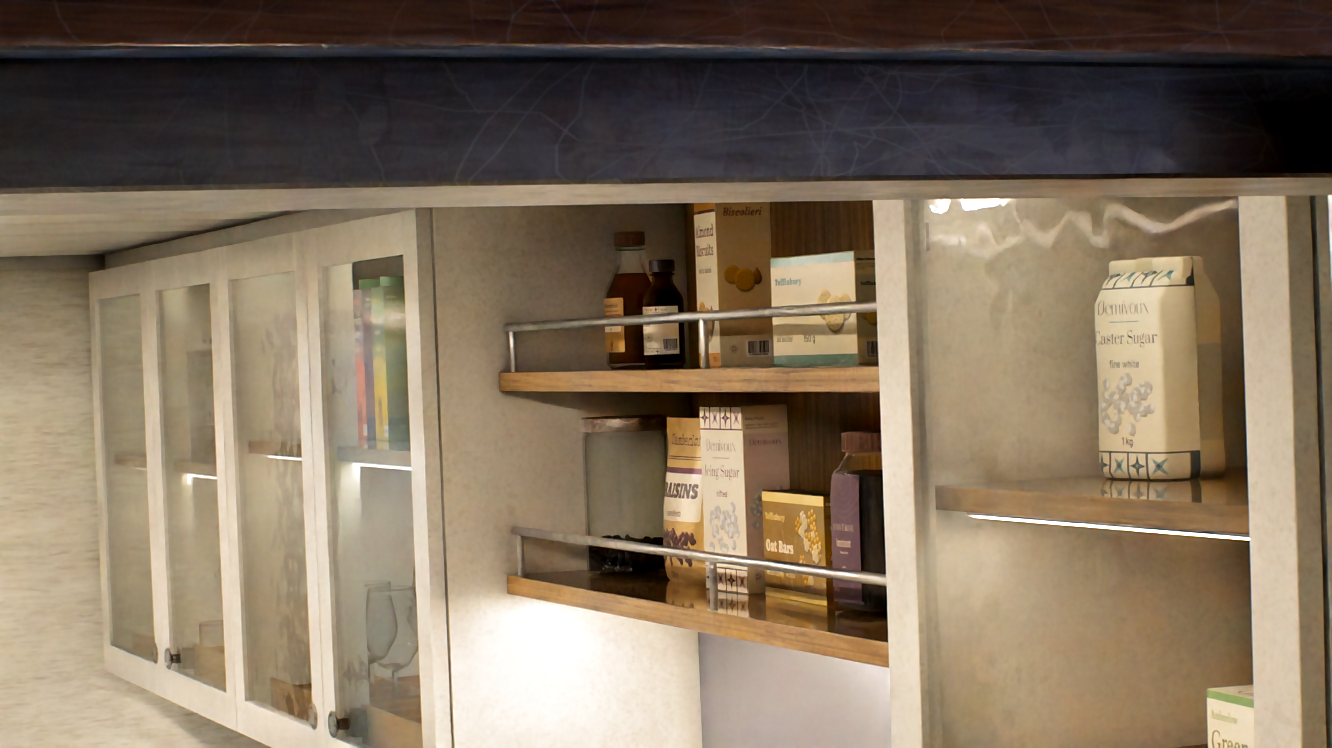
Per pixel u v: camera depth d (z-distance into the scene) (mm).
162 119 753
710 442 2924
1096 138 863
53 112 741
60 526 4921
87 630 4939
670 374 2762
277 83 765
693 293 3296
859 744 2939
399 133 778
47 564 4912
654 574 3158
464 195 834
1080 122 861
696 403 3301
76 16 663
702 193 872
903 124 838
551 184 797
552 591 3089
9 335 4887
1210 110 879
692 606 2754
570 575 3186
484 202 877
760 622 2591
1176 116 874
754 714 3180
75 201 784
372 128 775
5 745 4882
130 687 4968
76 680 4931
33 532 4903
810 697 3044
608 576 3153
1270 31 792
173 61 754
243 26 678
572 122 798
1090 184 896
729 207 2883
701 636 3309
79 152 744
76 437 4933
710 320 2694
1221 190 963
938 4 751
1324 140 896
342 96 772
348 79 772
